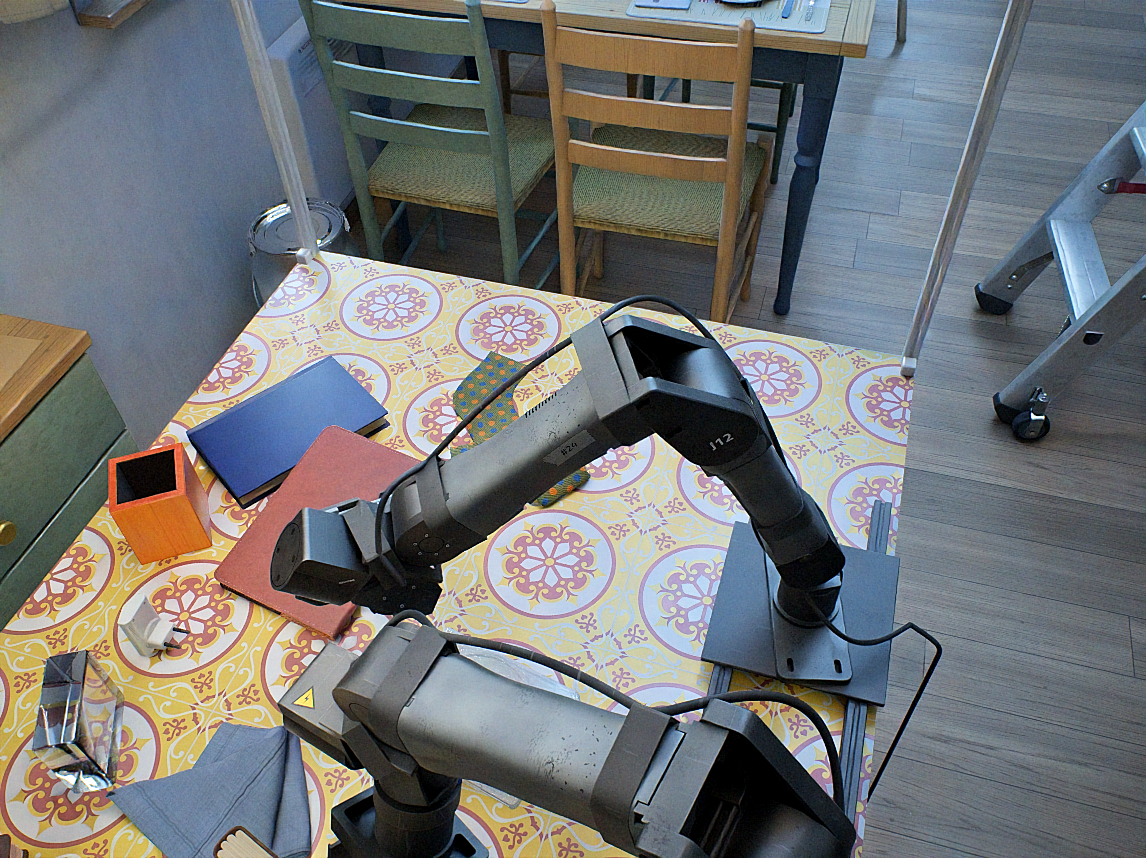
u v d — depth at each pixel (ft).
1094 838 5.186
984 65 10.876
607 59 5.508
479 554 3.738
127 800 3.060
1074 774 5.423
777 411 4.206
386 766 2.016
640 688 3.340
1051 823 5.246
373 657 1.960
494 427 4.168
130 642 3.518
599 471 4.004
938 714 5.685
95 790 3.149
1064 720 5.639
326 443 3.925
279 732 3.149
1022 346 7.776
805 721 3.242
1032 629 6.047
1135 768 5.436
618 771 1.559
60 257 5.742
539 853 2.976
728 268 6.579
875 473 3.956
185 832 3.027
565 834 3.013
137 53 6.025
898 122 10.113
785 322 8.049
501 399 4.283
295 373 4.451
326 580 2.622
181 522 3.648
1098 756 5.489
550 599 3.592
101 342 6.217
